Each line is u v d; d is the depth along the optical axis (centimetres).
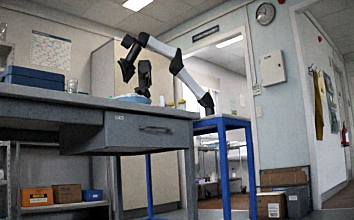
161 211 392.0
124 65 162.9
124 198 344.1
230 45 549.5
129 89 376.8
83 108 105.5
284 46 327.5
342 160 443.6
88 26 413.5
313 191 288.5
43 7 362.2
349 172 509.7
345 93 553.3
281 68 320.6
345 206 274.5
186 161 145.4
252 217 162.9
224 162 144.5
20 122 128.0
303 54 312.9
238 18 377.1
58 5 368.9
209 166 574.0
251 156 167.5
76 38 395.6
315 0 300.0
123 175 348.7
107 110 112.5
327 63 456.1
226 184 142.6
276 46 335.1
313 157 292.4
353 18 441.0
